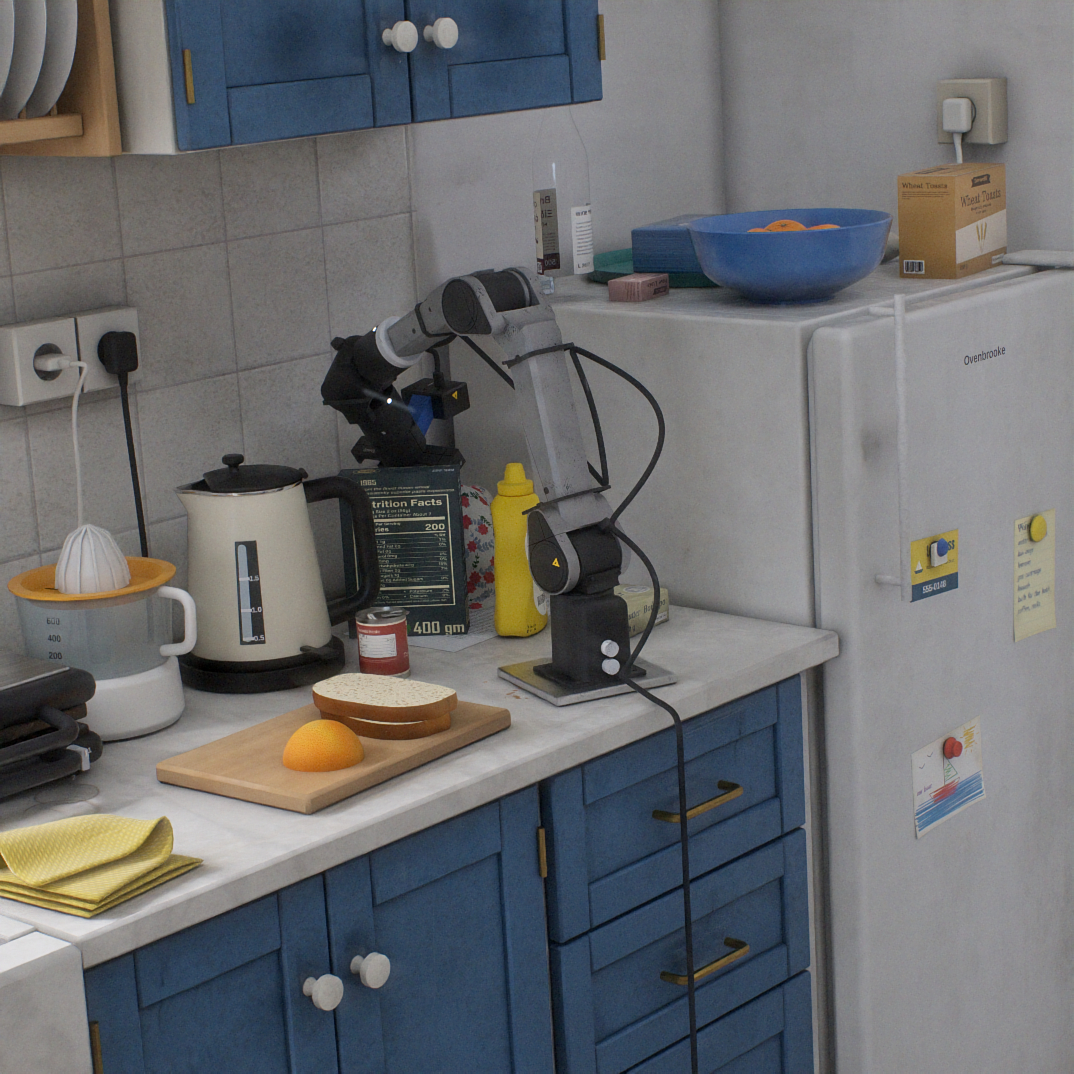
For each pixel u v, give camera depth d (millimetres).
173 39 2357
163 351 2791
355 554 2826
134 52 2393
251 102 2425
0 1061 1944
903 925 2906
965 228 3010
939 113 3227
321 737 2328
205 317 2831
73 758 2317
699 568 2895
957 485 2889
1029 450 3002
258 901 2170
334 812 2269
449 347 3091
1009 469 2972
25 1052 1961
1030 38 3165
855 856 2831
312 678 2677
